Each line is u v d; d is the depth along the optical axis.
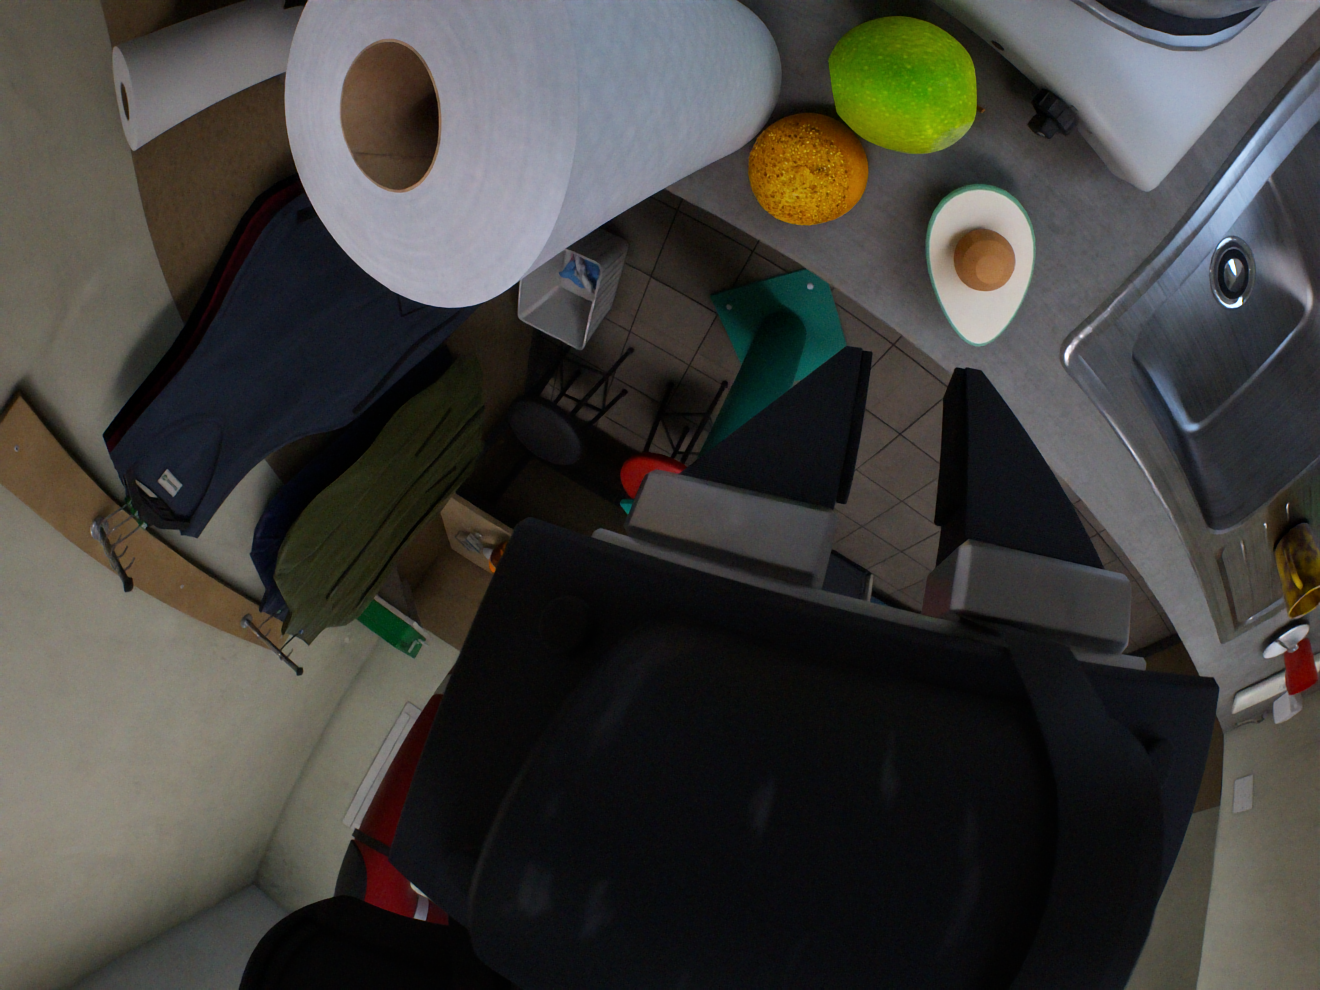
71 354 0.140
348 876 0.217
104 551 0.228
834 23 0.154
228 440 0.423
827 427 0.068
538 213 0.087
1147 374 0.298
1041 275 0.209
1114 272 0.175
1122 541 0.309
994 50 0.123
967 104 0.124
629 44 0.068
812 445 0.066
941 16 0.122
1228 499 0.218
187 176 0.210
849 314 1.154
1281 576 0.137
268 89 0.237
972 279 0.199
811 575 0.055
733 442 0.070
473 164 0.081
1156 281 0.156
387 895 0.219
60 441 0.147
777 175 0.216
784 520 0.059
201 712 0.541
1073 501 1.213
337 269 0.485
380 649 1.563
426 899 0.257
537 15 0.051
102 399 0.217
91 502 0.218
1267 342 0.144
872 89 0.136
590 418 1.975
